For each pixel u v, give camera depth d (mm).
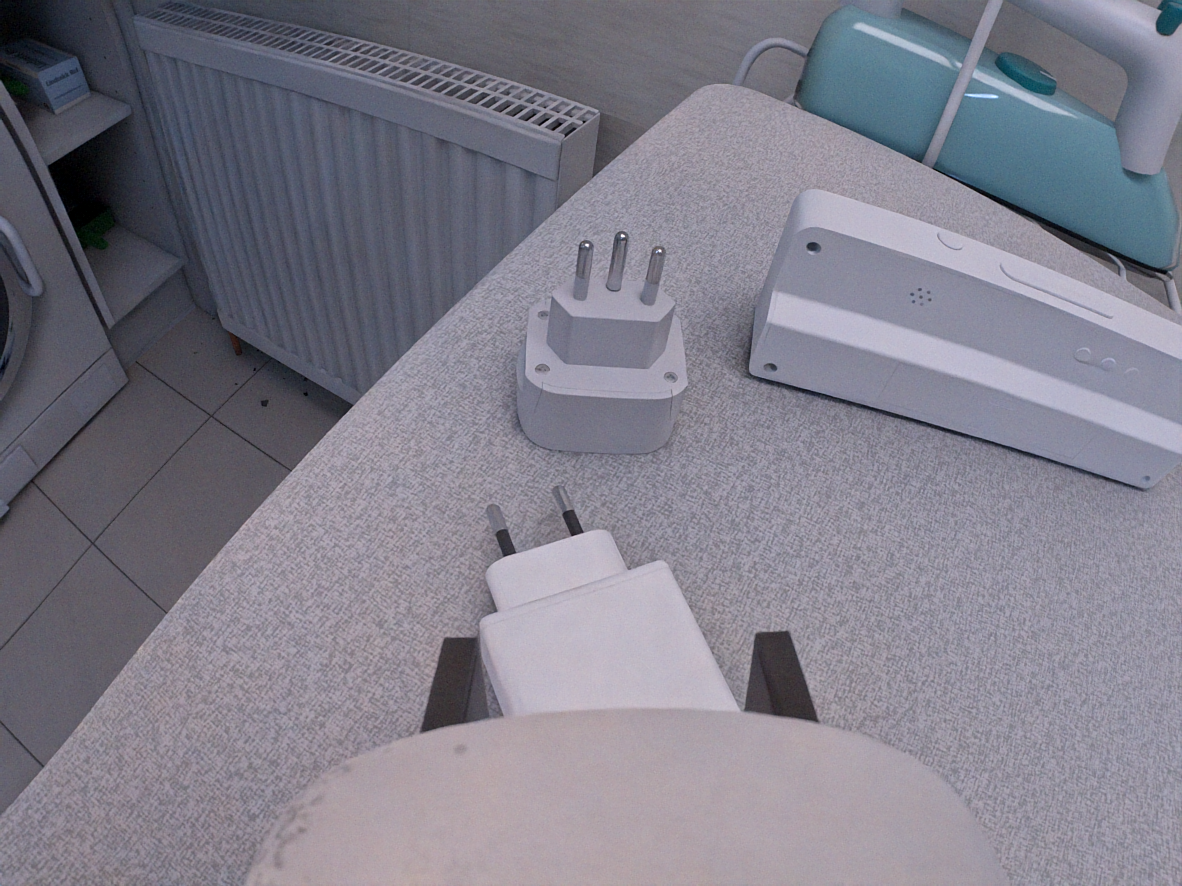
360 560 201
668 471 230
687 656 167
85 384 1156
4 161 816
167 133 887
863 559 219
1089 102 432
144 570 1071
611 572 185
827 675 196
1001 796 177
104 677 954
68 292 1029
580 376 210
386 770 55
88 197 1305
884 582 215
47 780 149
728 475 232
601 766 51
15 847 138
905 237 212
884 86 369
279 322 1089
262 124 769
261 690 175
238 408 1280
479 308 262
